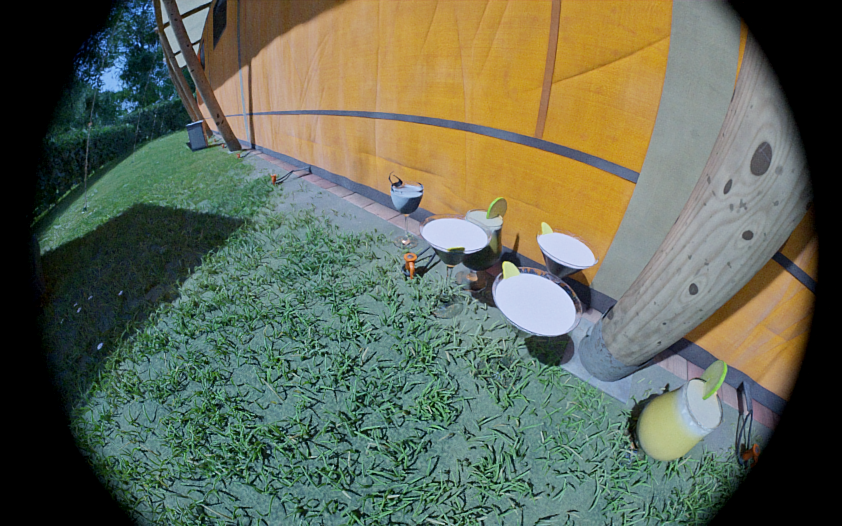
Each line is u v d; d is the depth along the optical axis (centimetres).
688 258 14.0
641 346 21.9
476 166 52.3
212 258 51.4
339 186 92.5
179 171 123.9
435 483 21.0
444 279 49.6
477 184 54.2
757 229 7.4
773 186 5.5
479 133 48.1
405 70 52.1
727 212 9.5
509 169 47.2
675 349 33.6
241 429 22.9
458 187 57.9
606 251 39.7
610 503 16.0
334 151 85.9
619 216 35.8
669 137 24.7
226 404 24.8
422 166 62.0
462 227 39.3
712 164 10.5
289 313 40.3
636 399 27.3
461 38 40.1
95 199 94.7
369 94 63.0
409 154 62.9
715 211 10.7
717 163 9.9
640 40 20.8
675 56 18.2
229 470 17.8
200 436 20.1
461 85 45.5
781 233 5.8
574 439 24.0
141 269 43.4
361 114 68.4
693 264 13.5
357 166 79.9
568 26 27.1
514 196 48.9
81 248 45.1
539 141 40.7
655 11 16.5
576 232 42.6
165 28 159.7
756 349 19.1
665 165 26.9
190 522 10.2
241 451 20.9
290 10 68.8
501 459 23.3
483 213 46.1
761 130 5.2
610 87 28.1
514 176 47.1
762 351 18.0
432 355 36.0
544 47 31.7
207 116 364.1
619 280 39.7
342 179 90.2
